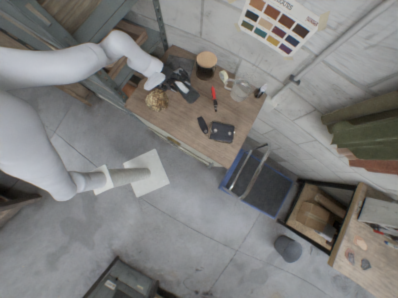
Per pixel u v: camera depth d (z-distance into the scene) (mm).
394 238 812
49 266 1455
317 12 328
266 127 1146
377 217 795
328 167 1071
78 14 376
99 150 1643
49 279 1444
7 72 216
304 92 605
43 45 661
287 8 347
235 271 1588
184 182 1671
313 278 1629
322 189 1630
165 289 1510
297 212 1514
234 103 760
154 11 588
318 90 541
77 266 1470
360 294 1649
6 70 215
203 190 1674
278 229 1675
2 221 1351
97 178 682
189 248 1592
